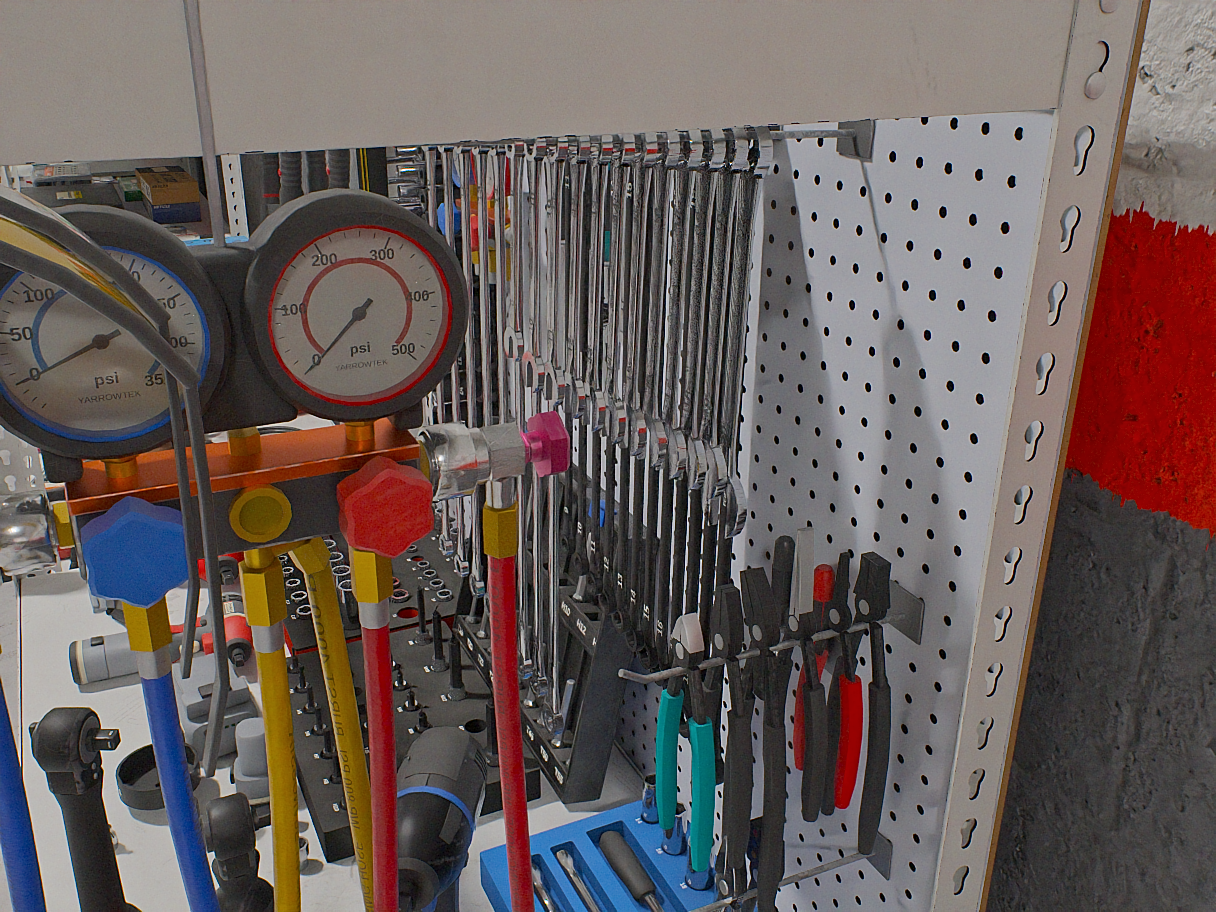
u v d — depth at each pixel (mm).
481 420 1442
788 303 836
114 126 369
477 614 1460
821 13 466
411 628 1420
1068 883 768
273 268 383
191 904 478
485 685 1307
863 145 728
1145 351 644
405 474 413
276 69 384
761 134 689
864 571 746
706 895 1014
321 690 1296
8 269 349
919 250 699
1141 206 631
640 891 1020
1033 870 797
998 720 687
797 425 852
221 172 3979
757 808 1008
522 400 808
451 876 809
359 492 405
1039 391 624
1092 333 675
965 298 670
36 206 3378
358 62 394
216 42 373
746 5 450
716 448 764
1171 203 614
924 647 758
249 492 407
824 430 821
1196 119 593
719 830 1084
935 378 705
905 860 817
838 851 897
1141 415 653
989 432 670
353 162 2240
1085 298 591
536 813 1164
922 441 726
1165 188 616
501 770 531
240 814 701
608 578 901
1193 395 621
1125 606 686
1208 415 614
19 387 370
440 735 894
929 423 717
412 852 794
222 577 1543
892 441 753
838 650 847
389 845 512
